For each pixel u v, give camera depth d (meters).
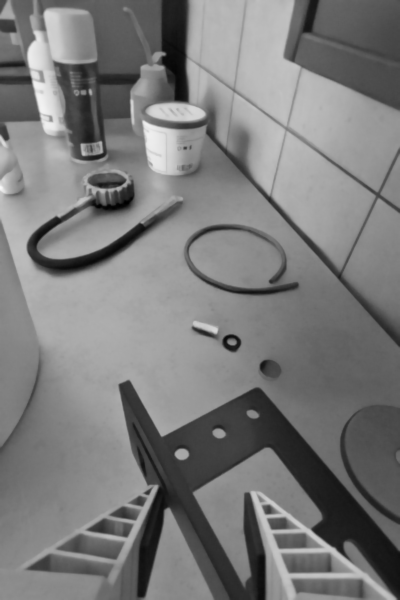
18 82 0.737
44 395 0.284
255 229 0.471
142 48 0.783
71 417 0.272
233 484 0.243
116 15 0.732
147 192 0.538
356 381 0.311
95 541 0.077
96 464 0.248
